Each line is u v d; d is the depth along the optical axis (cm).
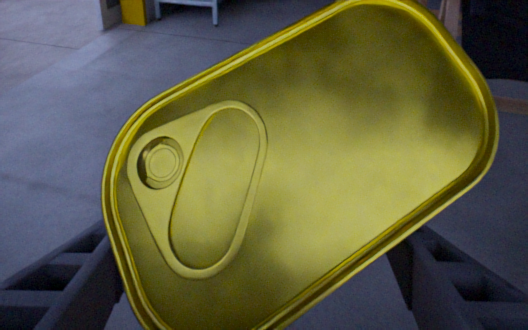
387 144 9.6
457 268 7.8
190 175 9.2
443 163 9.5
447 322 6.9
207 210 8.9
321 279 8.4
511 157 159.0
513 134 173.3
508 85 214.4
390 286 108.4
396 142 9.7
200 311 8.0
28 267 7.5
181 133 9.4
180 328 7.9
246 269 8.4
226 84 10.2
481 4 151.2
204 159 9.3
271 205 9.0
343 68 10.5
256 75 10.3
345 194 9.1
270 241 8.6
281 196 9.0
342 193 9.1
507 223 128.5
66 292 6.9
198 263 8.4
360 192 9.1
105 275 8.1
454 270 7.8
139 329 97.8
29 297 6.8
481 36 166.5
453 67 10.6
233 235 8.7
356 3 11.4
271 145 9.5
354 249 8.6
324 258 8.5
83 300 7.1
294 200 9.0
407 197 9.1
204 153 9.4
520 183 145.4
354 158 9.5
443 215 131.4
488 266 114.1
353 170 9.3
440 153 9.6
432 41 10.9
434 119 9.9
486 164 9.2
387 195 9.1
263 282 8.3
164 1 302.0
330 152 9.5
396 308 102.9
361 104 10.0
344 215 8.9
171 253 8.3
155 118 9.7
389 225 8.9
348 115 9.9
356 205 9.0
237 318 8.0
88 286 7.3
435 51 10.8
